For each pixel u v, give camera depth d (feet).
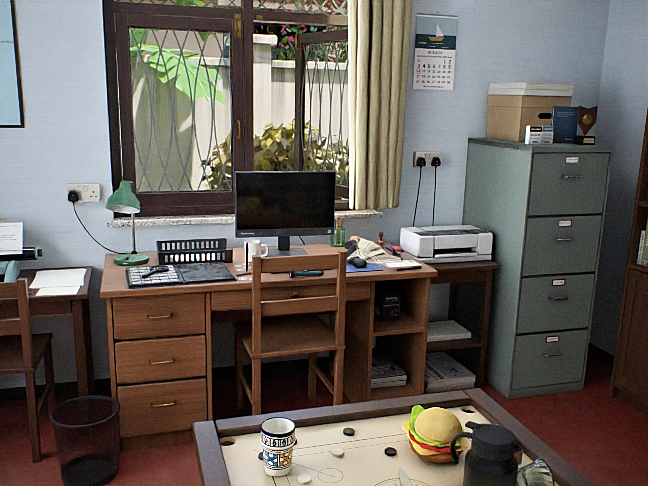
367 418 5.835
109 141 10.258
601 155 10.468
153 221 10.531
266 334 9.714
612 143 12.276
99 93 9.952
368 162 10.995
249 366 11.692
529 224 10.364
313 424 5.686
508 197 10.742
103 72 9.901
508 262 10.828
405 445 5.401
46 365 9.722
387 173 11.216
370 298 9.660
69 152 10.017
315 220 10.504
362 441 5.448
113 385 8.810
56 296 8.889
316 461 5.133
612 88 12.213
